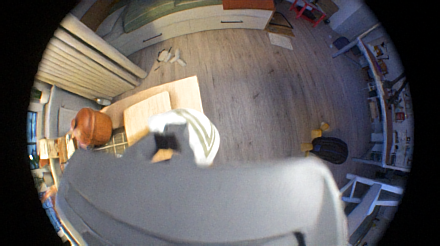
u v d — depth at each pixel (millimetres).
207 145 207
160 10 558
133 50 976
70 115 422
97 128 219
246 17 885
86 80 452
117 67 657
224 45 1087
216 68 1077
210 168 57
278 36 1121
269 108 1089
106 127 261
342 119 1143
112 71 637
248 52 1095
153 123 90
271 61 1104
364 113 1201
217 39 1086
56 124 271
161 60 1056
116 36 627
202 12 761
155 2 507
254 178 52
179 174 52
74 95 501
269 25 1098
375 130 1163
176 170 54
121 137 303
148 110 292
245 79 1086
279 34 1124
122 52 902
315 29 1181
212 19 890
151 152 90
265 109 1087
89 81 490
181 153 73
